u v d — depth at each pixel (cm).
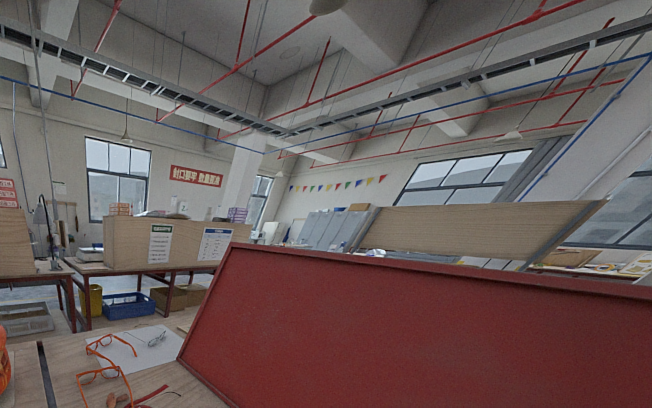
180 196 655.0
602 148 207.0
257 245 43.4
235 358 48.0
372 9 241.8
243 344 46.4
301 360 37.1
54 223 185.0
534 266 320.3
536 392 20.5
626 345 17.5
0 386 43.1
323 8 167.5
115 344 71.1
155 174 589.3
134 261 174.1
